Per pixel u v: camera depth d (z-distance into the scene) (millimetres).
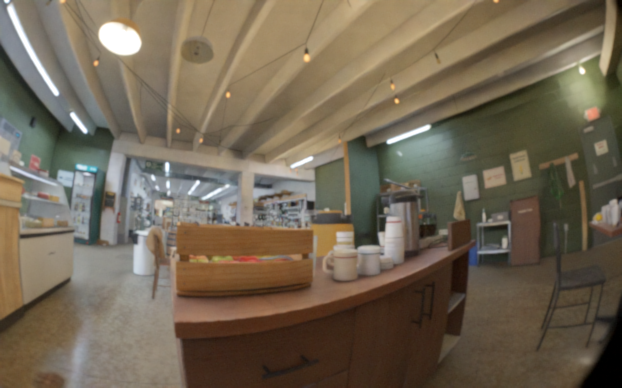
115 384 552
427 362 644
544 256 1715
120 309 1488
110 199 4900
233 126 5376
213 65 3165
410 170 4850
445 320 762
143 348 1009
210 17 2254
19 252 765
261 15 1975
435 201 4129
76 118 3775
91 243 3958
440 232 3872
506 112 2781
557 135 1764
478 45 1885
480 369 551
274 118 4967
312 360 377
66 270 1540
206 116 4305
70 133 4579
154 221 18061
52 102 3266
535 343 418
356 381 451
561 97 1611
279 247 540
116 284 2102
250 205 6942
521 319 770
